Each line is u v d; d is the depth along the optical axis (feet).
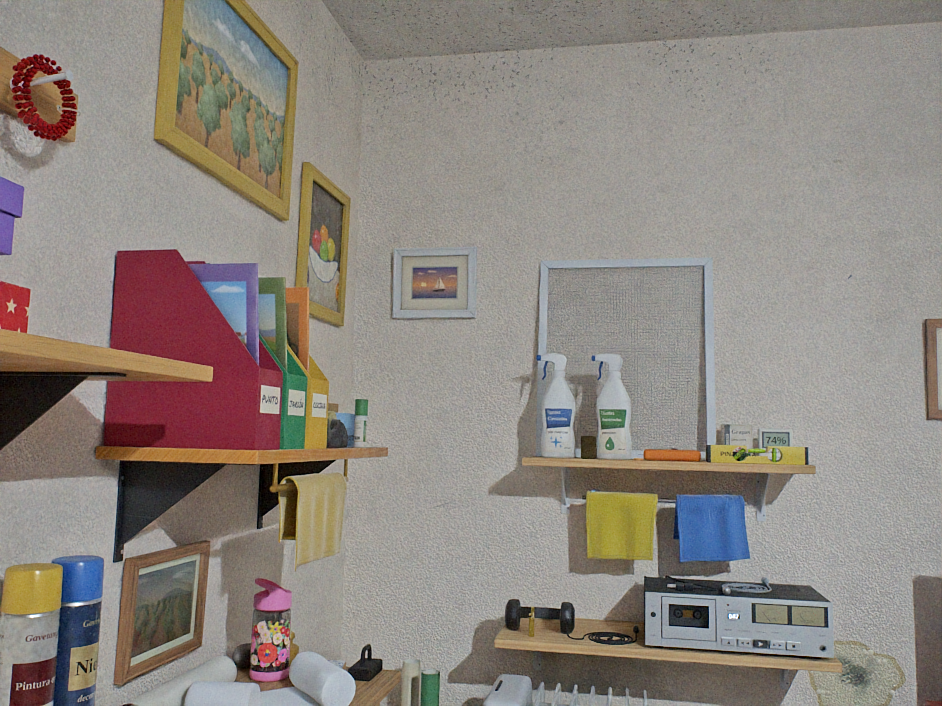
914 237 6.909
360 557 7.508
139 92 4.376
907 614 6.605
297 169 6.451
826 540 6.779
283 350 4.347
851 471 6.801
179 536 4.773
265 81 5.791
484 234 7.623
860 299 6.936
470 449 7.426
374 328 7.726
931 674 6.525
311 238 6.639
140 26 4.384
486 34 7.467
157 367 3.110
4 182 2.391
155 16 4.522
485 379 7.471
